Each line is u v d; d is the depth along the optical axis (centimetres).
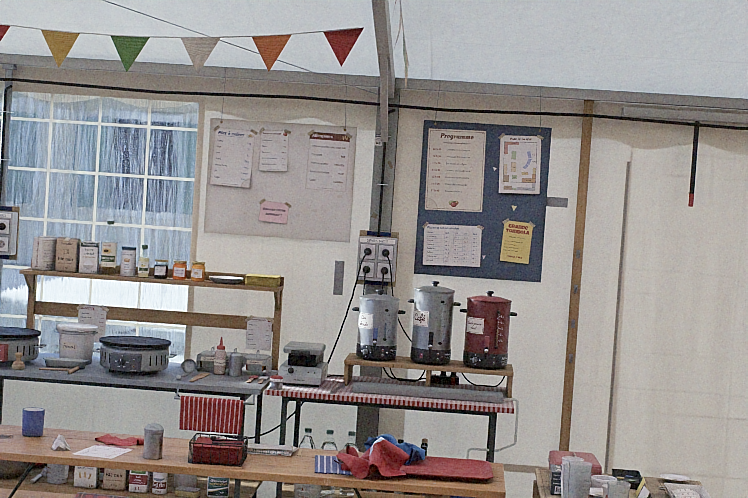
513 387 755.7
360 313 713.8
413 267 755.9
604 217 748.1
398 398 680.1
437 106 751.5
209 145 758.6
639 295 748.3
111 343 696.9
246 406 765.6
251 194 758.2
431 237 752.7
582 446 753.9
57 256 742.0
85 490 695.0
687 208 745.1
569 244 750.6
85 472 699.2
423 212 752.6
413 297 756.6
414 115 752.3
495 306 704.1
